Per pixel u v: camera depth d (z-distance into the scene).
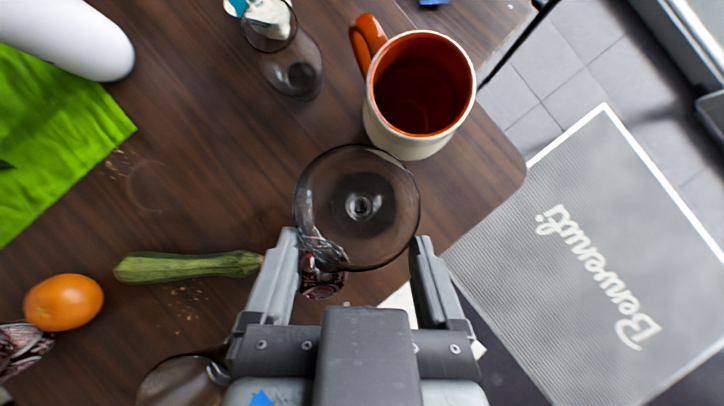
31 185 0.345
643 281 1.087
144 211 0.345
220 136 0.341
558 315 1.096
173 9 0.336
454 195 0.339
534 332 1.099
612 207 1.080
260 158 0.341
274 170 0.341
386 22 0.334
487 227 1.088
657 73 1.060
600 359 1.099
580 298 1.093
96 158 0.342
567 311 1.095
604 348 1.098
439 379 0.106
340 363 0.084
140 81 0.340
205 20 0.336
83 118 0.341
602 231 1.083
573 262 1.088
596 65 1.062
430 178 0.339
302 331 0.114
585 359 1.100
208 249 0.345
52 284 0.305
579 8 1.056
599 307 1.093
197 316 0.348
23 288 0.350
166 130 0.341
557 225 1.085
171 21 0.337
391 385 0.080
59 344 0.352
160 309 0.349
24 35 0.240
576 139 1.073
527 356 1.103
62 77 0.340
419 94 0.315
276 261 0.156
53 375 0.353
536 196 1.082
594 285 1.090
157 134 0.342
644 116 1.066
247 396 0.092
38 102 0.341
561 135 1.073
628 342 1.096
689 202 1.074
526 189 1.082
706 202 1.073
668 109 1.064
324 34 0.335
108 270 0.348
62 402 0.354
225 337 0.349
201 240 0.345
